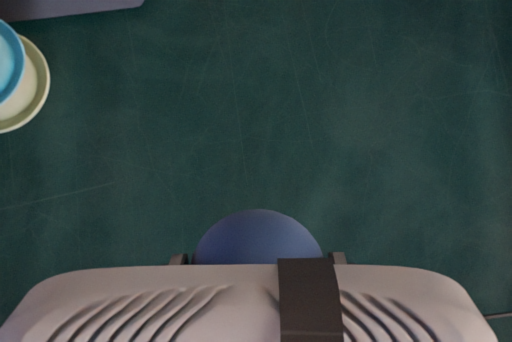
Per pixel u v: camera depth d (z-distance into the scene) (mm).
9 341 116
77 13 627
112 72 634
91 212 610
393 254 594
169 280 124
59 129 623
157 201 609
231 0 644
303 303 116
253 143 617
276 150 616
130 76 632
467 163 609
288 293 118
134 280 125
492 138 612
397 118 619
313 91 626
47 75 624
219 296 120
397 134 616
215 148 617
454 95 621
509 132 615
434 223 599
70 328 115
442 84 624
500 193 603
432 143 613
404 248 595
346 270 128
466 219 599
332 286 119
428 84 624
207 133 620
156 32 639
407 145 614
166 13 643
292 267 126
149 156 617
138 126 623
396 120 619
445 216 600
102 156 619
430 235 597
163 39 638
